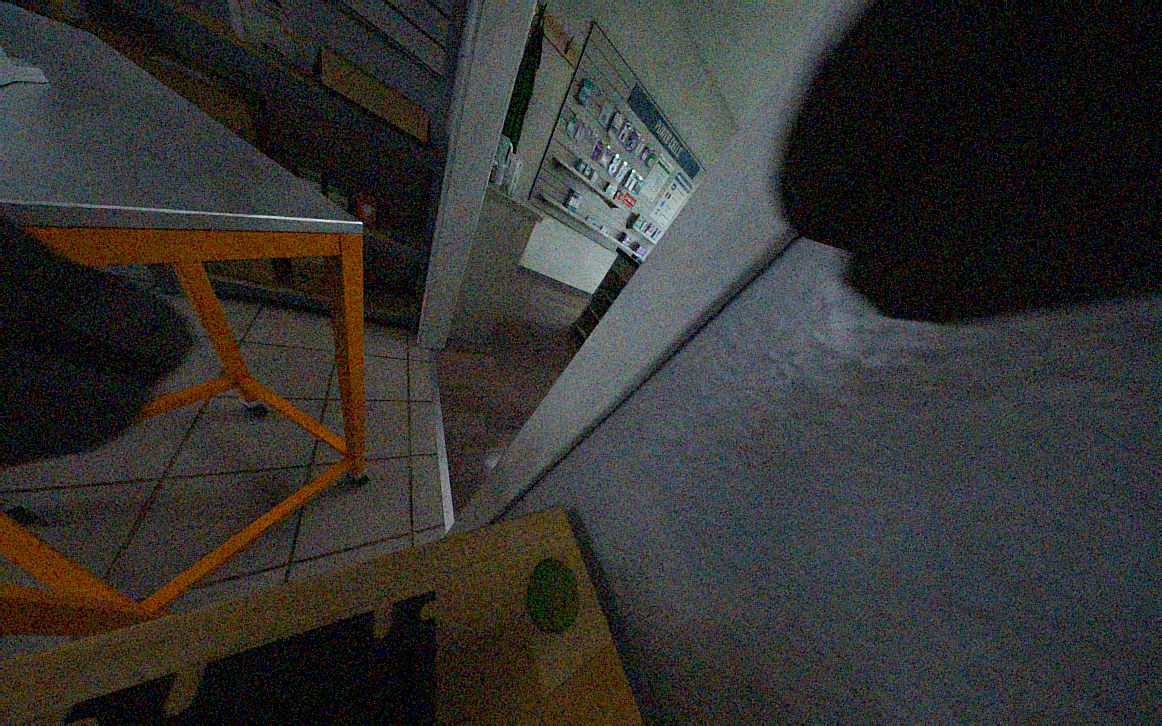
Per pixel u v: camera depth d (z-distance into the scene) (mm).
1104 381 68
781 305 128
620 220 3060
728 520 142
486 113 825
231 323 1008
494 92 795
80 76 253
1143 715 62
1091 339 70
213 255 235
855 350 107
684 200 3151
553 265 3232
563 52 1867
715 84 2357
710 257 143
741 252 131
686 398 166
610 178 2656
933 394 91
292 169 1015
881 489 99
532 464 296
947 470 88
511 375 1676
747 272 131
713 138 2722
